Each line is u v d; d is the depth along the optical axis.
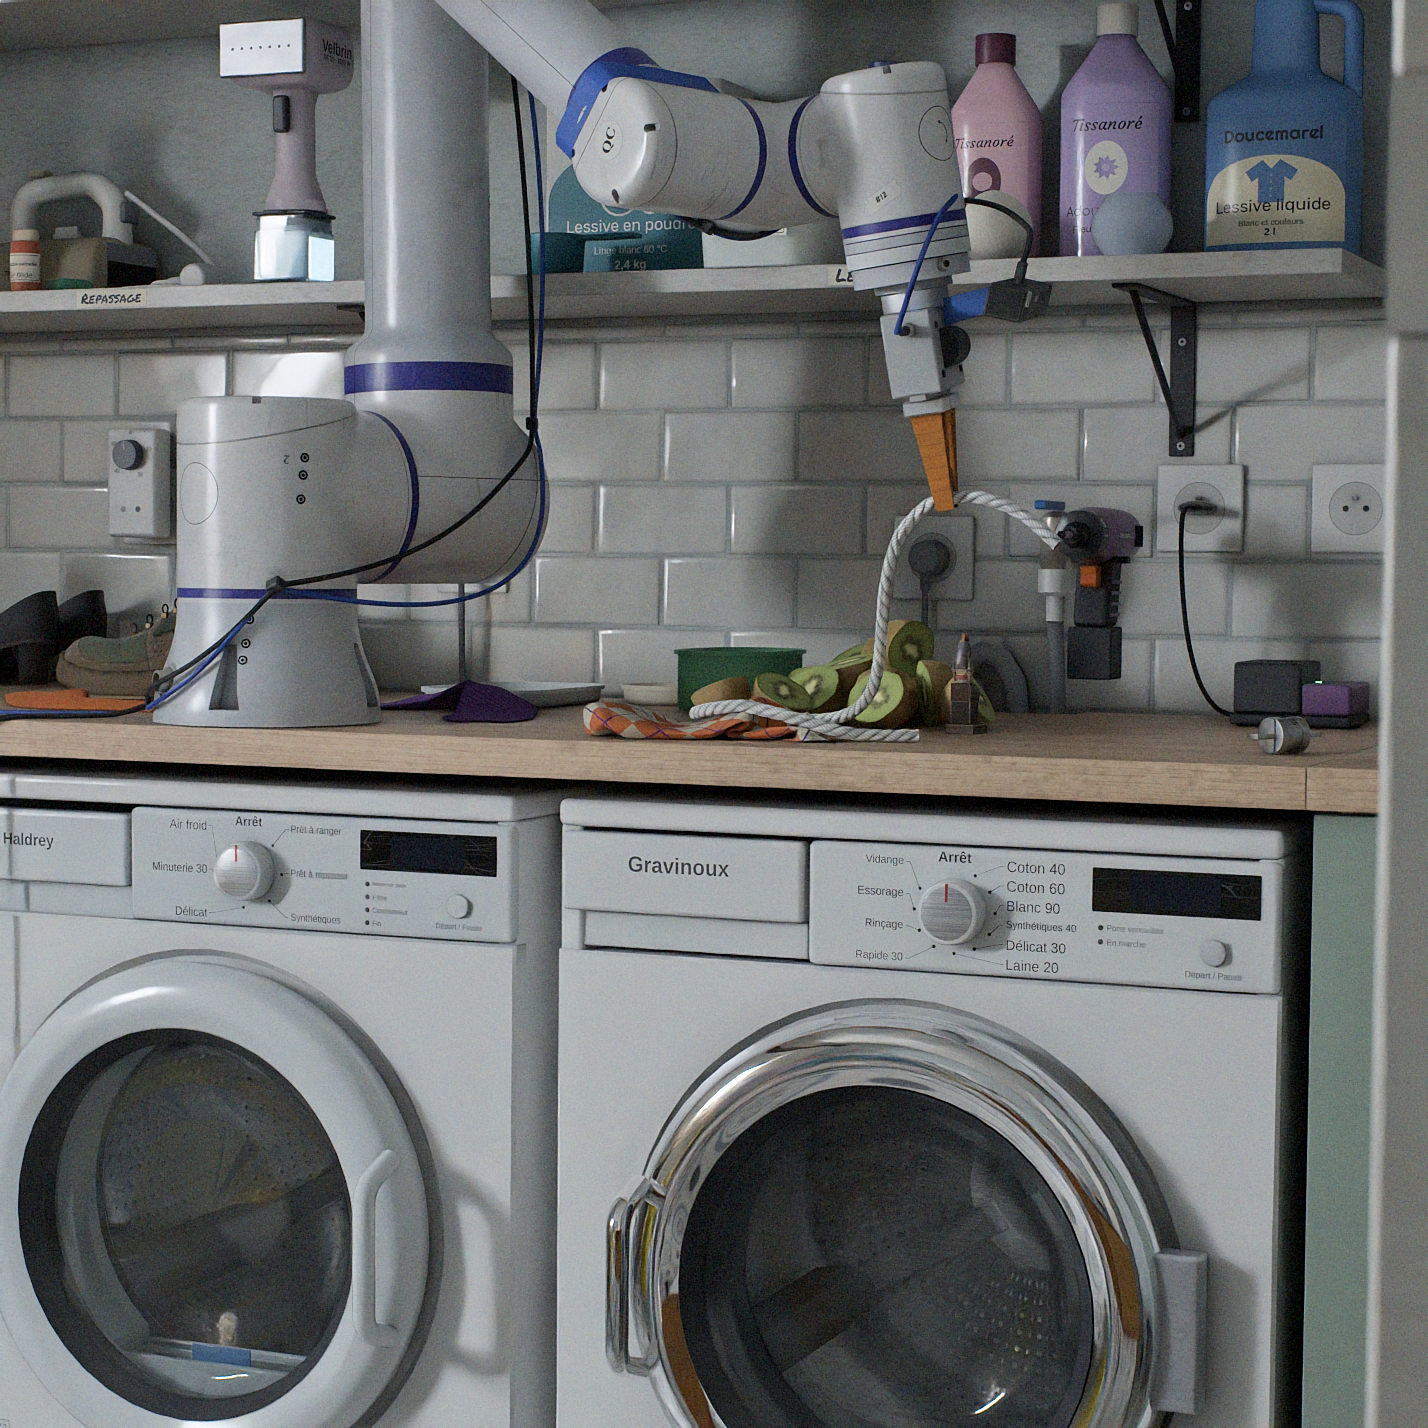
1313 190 2.665
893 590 2.958
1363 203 2.763
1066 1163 2.216
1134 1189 2.220
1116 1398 2.209
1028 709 2.889
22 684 3.279
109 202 3.211
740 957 2.390
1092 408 2.874
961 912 2.263
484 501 2.672
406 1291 2.463
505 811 2.439
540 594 3.118
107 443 3.324
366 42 2.700
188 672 2.543
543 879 2.490
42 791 2.621
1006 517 2.915
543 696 2.860
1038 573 2.844
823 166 2.325
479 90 2.704
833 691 2.609
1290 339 2.795
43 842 2.620
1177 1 2.819
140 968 2.561
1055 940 2.256
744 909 2.357
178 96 3.268
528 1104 2.476
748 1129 2.325
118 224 3.210
